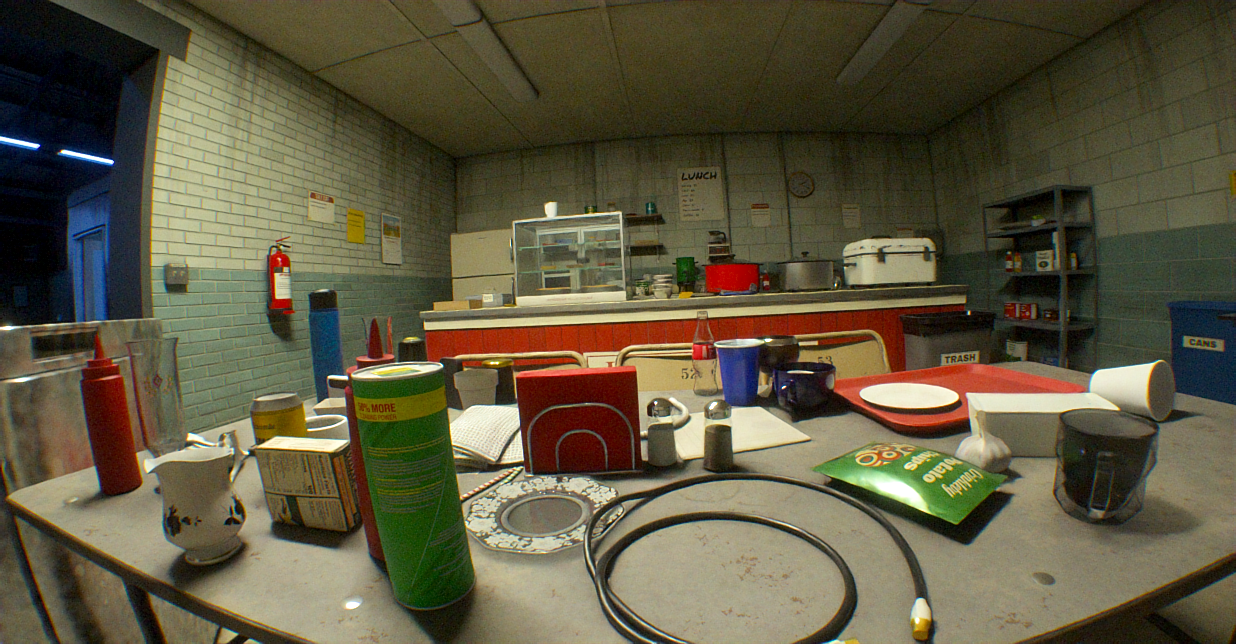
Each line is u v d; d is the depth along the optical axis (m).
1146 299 1.917
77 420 0.472
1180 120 1.510
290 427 0.410
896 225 4.583
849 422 0.620
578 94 3.552
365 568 0.293
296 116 2.407
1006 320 3.037
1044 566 0.222
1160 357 1.808
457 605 0.261
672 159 4.749
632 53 2.909
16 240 6.035
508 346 2.406
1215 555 0.158
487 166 4.909
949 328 1.892
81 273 2.983
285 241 2.388
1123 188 2.026
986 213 3.626
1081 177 2.392
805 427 0.621
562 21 2.437
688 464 0.523
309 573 0.273
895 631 0.207
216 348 1.830
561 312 2.363
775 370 0.712
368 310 3.282
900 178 4.556
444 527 0.266
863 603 0.239
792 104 3.867
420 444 0.258
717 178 4.714
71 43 1.036
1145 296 1.924
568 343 2.379
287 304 2.233
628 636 0.231
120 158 1.391
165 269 1.517
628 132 4.592
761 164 4.678
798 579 0.278
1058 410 0.379
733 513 0.378
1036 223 2.818
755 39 2.723
